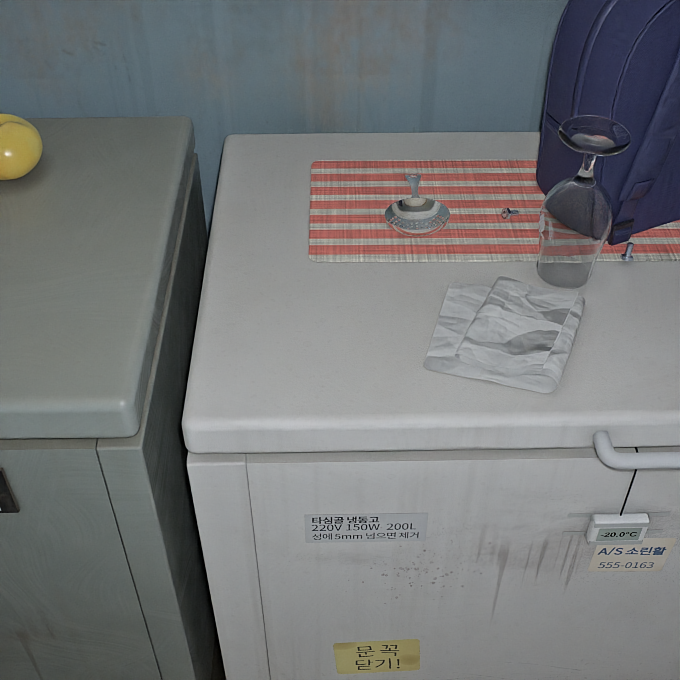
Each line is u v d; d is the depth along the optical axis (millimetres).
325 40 1226
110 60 1239
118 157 1142
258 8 1193
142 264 977
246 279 1004
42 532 954
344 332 939
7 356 869
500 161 1185
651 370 897
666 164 1007
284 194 1131
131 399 835
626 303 974
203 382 884
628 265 1023
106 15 1195
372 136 1237
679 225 1078
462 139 1232
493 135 1240
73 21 1200
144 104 1285
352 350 918
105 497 915
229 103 1287
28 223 1034
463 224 1079
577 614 1089
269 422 849
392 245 1048
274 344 925
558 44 970
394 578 1026
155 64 1244
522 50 1241
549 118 1027
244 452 874
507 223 1081
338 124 1313
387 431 855
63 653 1129
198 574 1224
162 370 981
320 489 913
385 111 1300
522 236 1061
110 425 842
